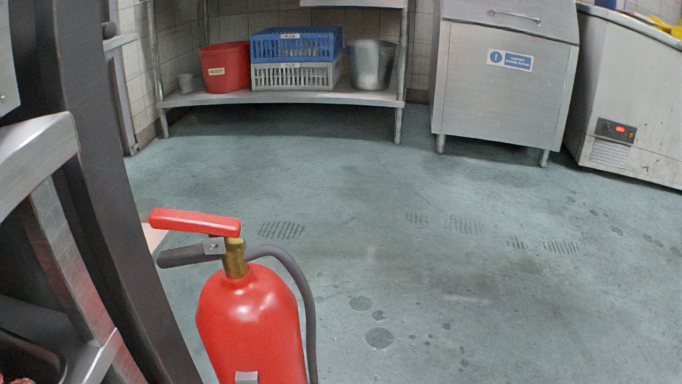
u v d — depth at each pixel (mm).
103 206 423
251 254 524
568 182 1678
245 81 1910
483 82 1540
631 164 1666
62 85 306
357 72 1796
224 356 551
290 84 1934
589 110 1576
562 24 1309
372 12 2044
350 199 1485
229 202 1467
